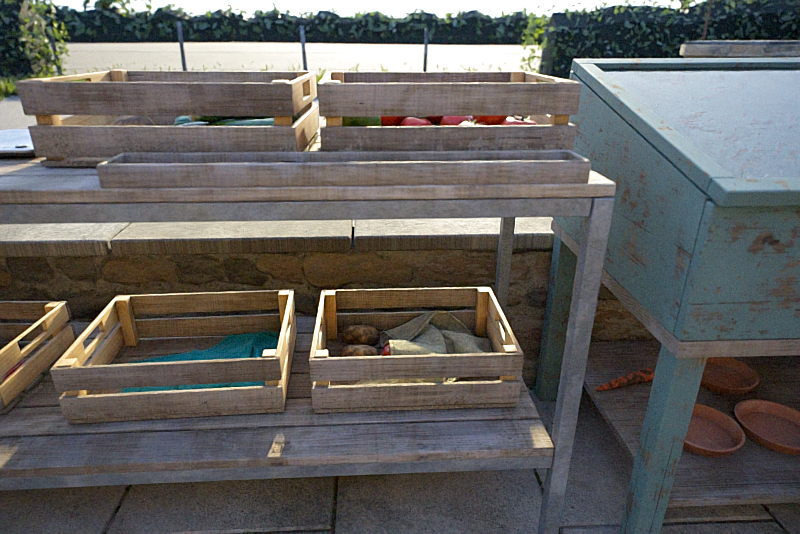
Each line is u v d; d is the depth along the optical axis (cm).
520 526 116.1
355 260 144.4
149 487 125.8
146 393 99.0
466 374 101.0
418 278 148.6
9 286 142.9
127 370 96.4
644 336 159.0
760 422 119.6
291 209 75.5
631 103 98.7
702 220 76.4
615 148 102.7
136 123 91.2
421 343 120.0
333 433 98.7
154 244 137.3
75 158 85.1
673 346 84.3
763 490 102.4
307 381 113.5
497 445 95.9
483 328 128.1
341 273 145.5
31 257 140.1
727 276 78.5
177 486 126.1
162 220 75.2
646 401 127.0
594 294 83.0
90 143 82.0
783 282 79.3
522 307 153.8
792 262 78.1
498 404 104.9
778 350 84.2
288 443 96.2
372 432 98.9
